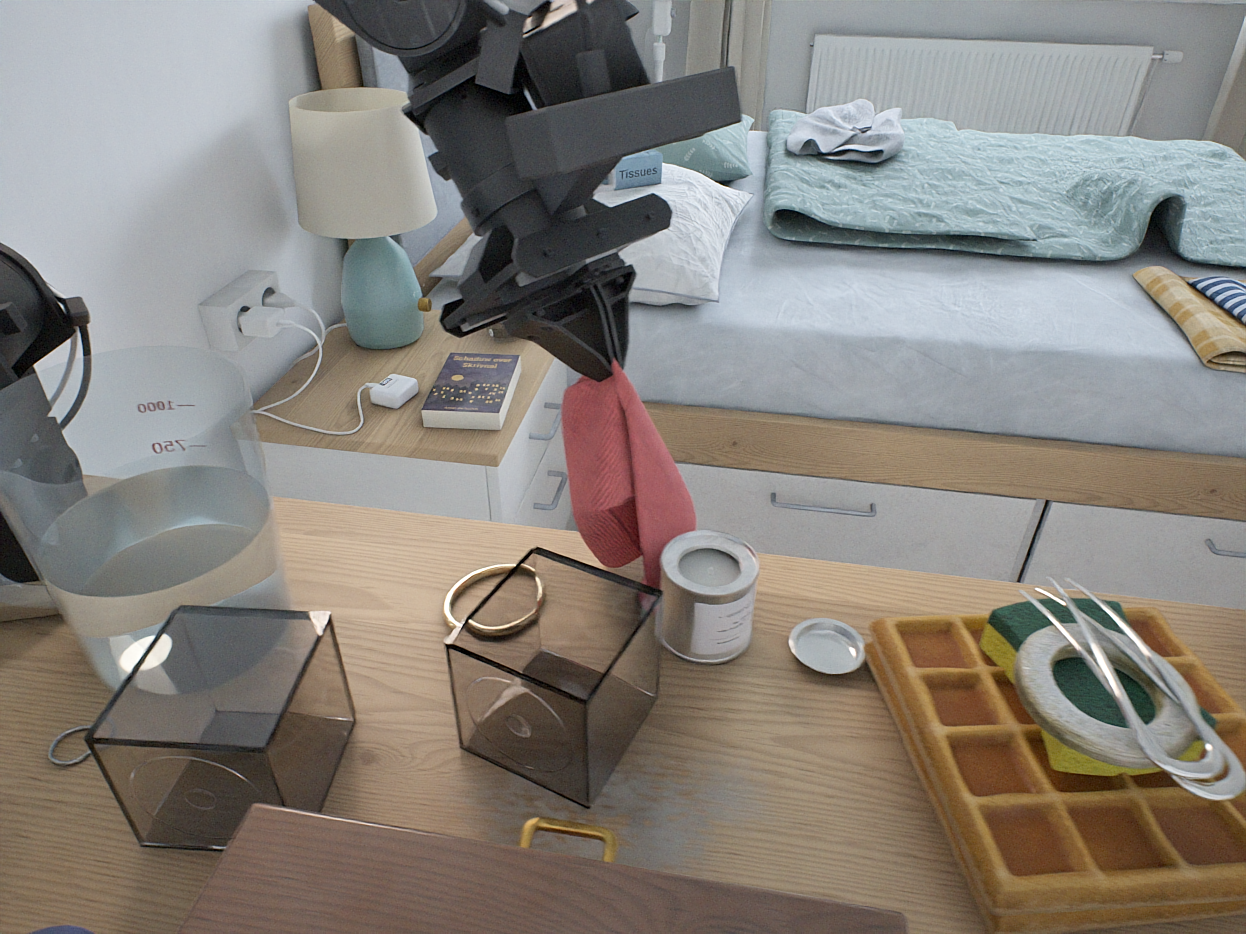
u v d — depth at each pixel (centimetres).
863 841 39.5
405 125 122.6
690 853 38.9
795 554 174.7
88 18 91.8
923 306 164.6
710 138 228.1
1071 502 157.6
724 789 41.7
